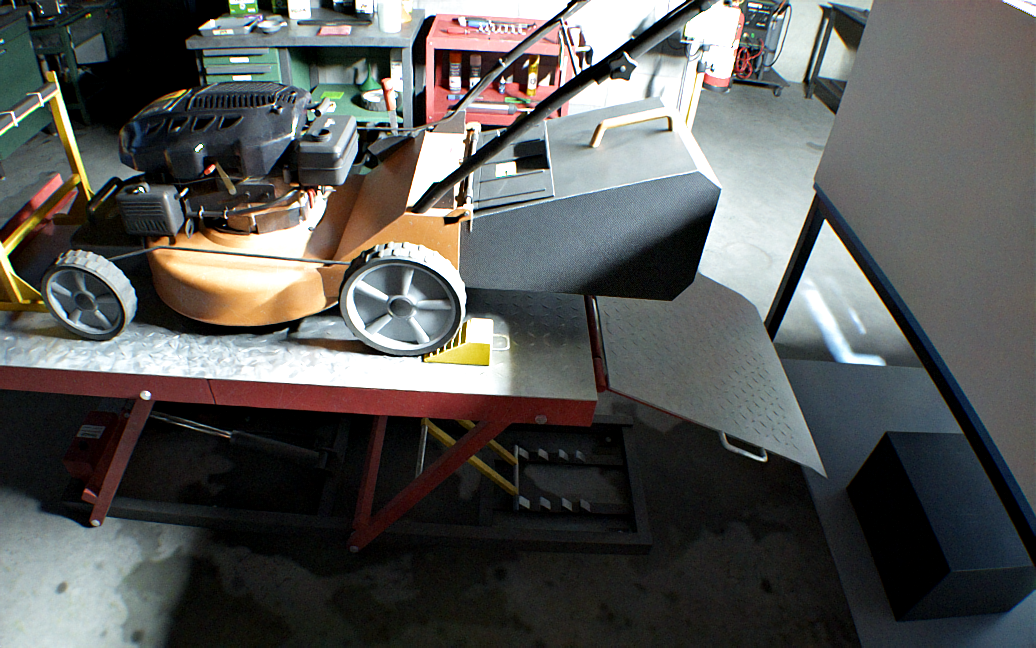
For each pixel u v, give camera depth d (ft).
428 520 6.147
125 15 13.660
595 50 10.083
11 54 10.537
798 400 6.492
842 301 9.195
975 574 4.135
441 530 5.844
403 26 8.790
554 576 5.774
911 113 3.971
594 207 3.676
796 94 16.477
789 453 4.541
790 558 5.966
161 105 3.778
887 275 4.336
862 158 4.643
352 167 10.079
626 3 9.510
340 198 4.632
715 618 5.500
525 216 3.737
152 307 4.374
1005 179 3.095
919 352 4.010
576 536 5.860
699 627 5.435
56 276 3.736
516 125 3.225
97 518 5.668
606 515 6.270
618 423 6.909
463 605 5.523
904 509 4.734
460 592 5.613
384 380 3.952
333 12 9.390
